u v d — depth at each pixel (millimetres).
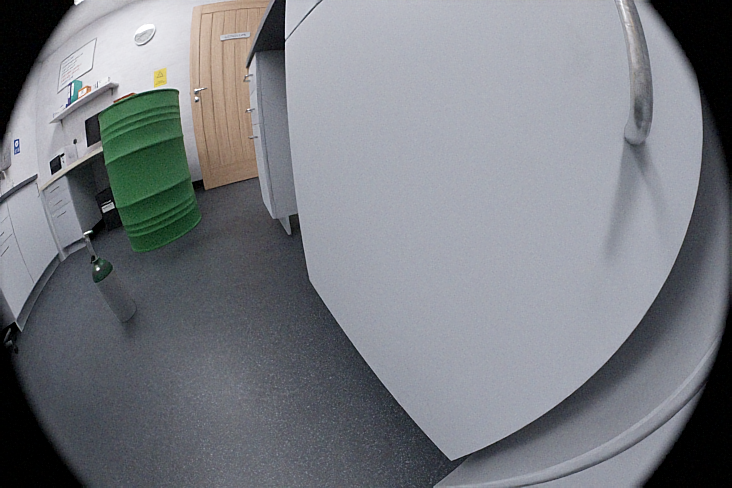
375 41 156
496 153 111
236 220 1273
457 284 168
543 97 74
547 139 82
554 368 99
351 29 174
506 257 125
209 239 1076
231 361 501
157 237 979
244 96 1733
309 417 396
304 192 453
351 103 220
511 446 168
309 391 453
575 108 62
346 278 378
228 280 795
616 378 70
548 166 87
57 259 716
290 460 301
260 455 299
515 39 70
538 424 156
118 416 228
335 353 551
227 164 1945
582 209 76
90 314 487
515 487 85
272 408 405
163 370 421
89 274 715
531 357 116
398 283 243
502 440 222
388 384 359
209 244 1031
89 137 892
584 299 81
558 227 90
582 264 81
